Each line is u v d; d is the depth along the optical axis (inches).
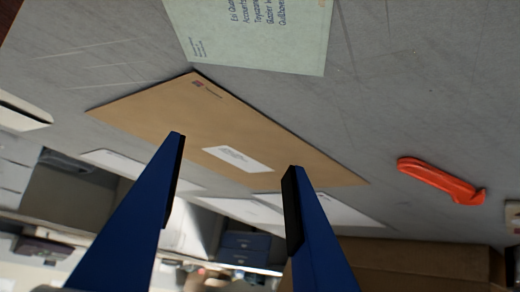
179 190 33.08
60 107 19.88
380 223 30.54
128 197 4.00
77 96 18.08
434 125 14.18
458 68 10.88
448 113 13.22
